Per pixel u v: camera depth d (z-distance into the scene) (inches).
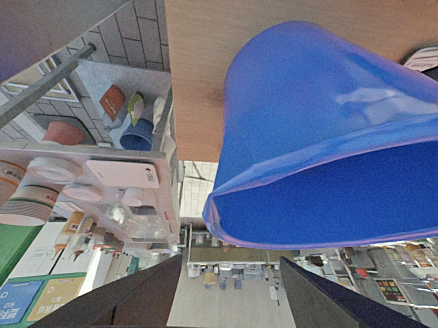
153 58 43.75
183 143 18.05
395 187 9.00
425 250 59.01
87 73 38.17
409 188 8.50
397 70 5.11
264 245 10.34
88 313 2.14
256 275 150.12
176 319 126.40
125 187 28.49
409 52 11.70
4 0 5.48
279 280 150.40
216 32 10.35
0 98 52.64
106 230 47.53
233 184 4.37
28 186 26.58
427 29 10.80
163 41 40.86
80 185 27.08
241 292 141.22
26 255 112.68
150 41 40.83
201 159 20.30
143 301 2.89
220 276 139.72
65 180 24.34
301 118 4.70
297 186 12.80
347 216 10.44
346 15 9.98
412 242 60.85
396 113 3.77
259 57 8.45
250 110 6.60
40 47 6.36
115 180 25.31
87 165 22.22
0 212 23.62
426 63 12.12
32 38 6.13
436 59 11.99
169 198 32.17
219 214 6.11
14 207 24.17
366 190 10.13
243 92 7.83
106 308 2.22
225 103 10.04
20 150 20.75
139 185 26.64
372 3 9.68
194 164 80.71
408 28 10.68
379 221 9.35
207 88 13.19
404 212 8.63
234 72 10.14
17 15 5.77
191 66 11.87
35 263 110.72
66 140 57.37
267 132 5.25
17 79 47.42
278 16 9.84
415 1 9.78
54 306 100.46
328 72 5.46
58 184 27.17
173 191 37.88
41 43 6.40
